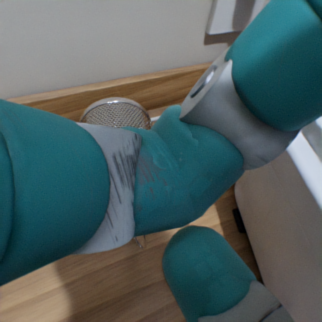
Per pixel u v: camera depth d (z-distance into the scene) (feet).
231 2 0.840
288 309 0.497
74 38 0.698
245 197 0.672
